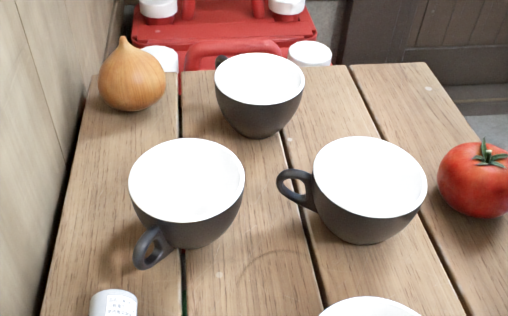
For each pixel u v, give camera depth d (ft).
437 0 3.973
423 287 1.328
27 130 1.342
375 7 3.496
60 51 1.728
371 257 1.395
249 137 1.742
